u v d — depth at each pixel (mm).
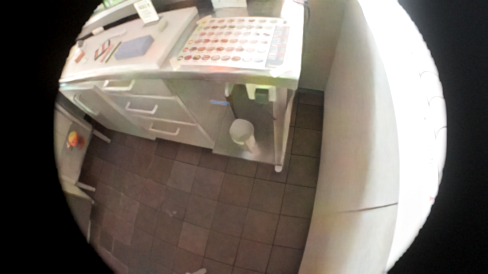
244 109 1246
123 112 985
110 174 1403
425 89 218
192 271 1013
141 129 1172
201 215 1184
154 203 1252
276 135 725
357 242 336
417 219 153
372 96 423
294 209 1128
